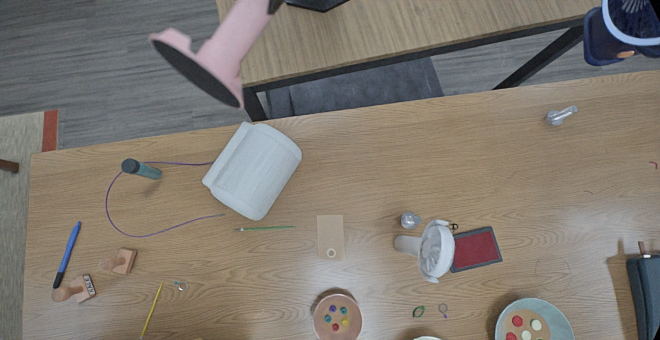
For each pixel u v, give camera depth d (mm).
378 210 518
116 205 526
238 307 487
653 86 561
